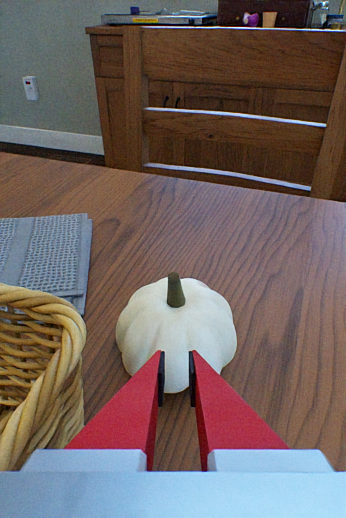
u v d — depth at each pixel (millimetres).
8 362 224
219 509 61
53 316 186
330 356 289
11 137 2961
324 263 388
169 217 469
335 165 614
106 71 1887
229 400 126
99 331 313
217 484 67
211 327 246
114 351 295
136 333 243
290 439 236
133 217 470
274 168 1876
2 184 555
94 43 1826
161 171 747
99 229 447
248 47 597
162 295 260
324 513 60
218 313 251
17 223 436
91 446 96
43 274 361
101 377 275
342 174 1767
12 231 426
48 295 191
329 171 622
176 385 239
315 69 571
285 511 60
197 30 607
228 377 274
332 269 379
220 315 252
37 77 2584
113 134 2093
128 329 252
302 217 466
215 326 246
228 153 1917
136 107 693
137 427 107
